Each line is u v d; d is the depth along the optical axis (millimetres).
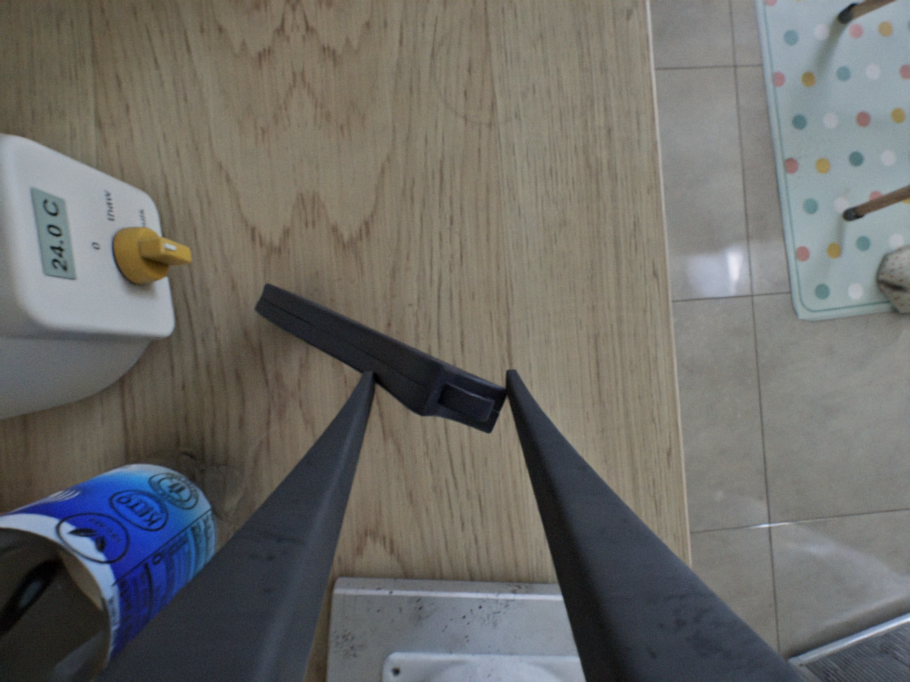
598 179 279
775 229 1181
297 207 267
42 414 257
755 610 1174
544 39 277
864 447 1195
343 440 115
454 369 140
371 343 168
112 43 260
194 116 263
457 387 135
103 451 259
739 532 1172
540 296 276
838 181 1190
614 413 279
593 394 278
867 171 1196
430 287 272
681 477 282
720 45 1172
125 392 260
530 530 275
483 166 274
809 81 1186
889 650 1136
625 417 280
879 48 1199
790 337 1183
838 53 1192
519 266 275
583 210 278
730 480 1170
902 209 1202
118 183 214
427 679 250
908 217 1203
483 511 273
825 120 1189
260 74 266
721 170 1172
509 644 258
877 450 1198
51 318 164
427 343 272
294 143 267
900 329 1203
